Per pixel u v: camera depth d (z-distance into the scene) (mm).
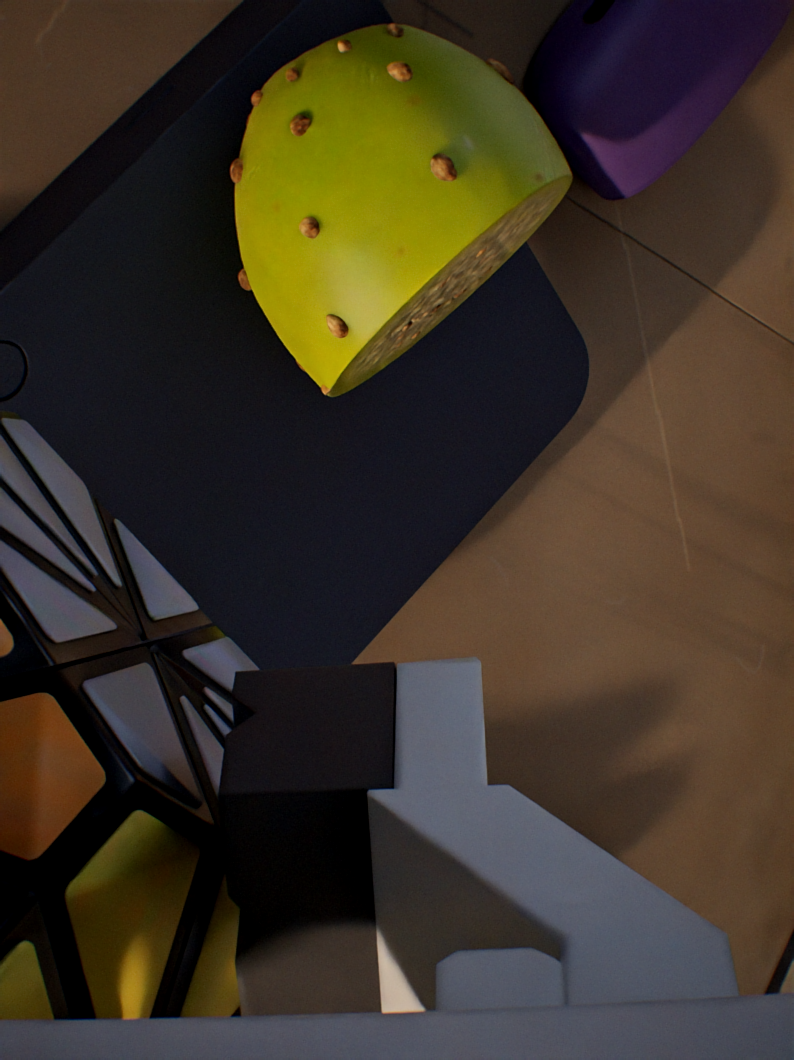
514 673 508
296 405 431
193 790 140
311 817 125
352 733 130
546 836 118
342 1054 89
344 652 453
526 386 465
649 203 499
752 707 560
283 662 444
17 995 130
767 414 538
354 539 447
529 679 511
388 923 126
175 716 151
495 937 114
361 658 480
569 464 503
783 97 517
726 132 509
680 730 545
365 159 372
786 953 603
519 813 120
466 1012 92
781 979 601
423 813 121
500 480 467
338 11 416
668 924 109
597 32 460
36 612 139
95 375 403
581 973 105
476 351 455
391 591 456
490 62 391
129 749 135
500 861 115
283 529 436
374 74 378
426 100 375
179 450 418
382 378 442
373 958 129
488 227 373
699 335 518
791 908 589
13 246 397
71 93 408
